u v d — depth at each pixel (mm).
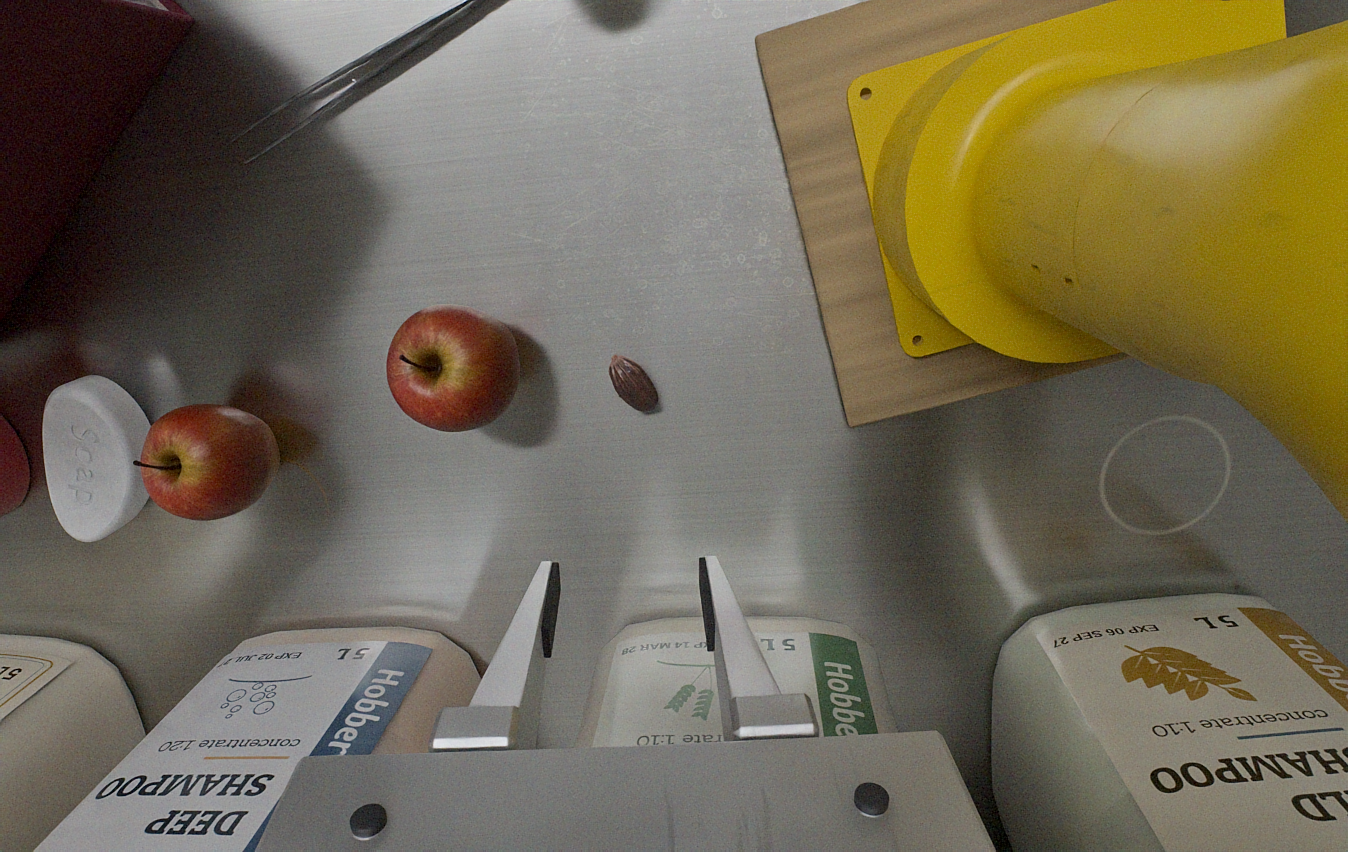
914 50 337
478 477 429
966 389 385
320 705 391
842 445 409
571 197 377
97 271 405
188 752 365
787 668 392
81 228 398
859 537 425
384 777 142
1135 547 416
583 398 410
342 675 414
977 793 477
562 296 393
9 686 436
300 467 435
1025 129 244
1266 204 120
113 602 475
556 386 409
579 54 355
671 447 415
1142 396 389
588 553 440
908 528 421
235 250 396
